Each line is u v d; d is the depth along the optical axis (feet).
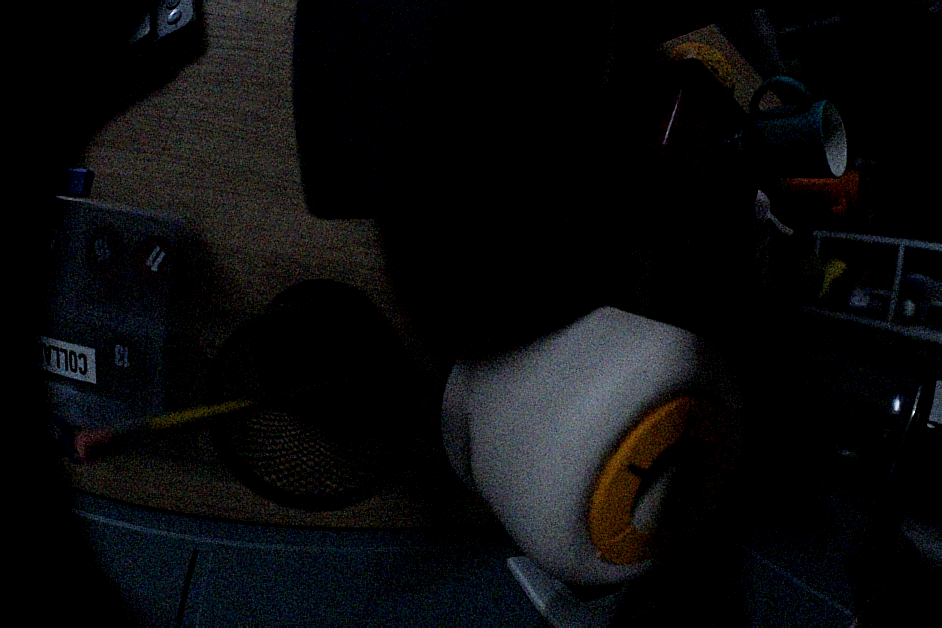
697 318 0.958
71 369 0.280
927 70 3.825
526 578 0.749
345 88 0.279
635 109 0.813
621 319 0.587
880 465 0.643
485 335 0.678
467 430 0.609
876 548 1.136
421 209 0.349
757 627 0.704
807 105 0.879
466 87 0.296
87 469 0.361
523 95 0.324
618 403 0.449
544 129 0.357
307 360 0.620
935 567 0.954
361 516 0.744
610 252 0.944
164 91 0.349
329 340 0.637
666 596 0.809
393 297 0.696
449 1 0.253
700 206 0.877
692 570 0.938
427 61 0.274
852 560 1.042
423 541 0.814
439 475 0.831
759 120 1.043
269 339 0.573
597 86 0.416
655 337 0.509
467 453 0.615
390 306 0.697
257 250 0.536
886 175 7.863
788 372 0.994
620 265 0.970
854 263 9.549
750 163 0.844
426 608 0.608
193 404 0.510
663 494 0.669
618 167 0.839
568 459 0.435
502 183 0.356
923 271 10.987
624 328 0.544
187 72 0.364
